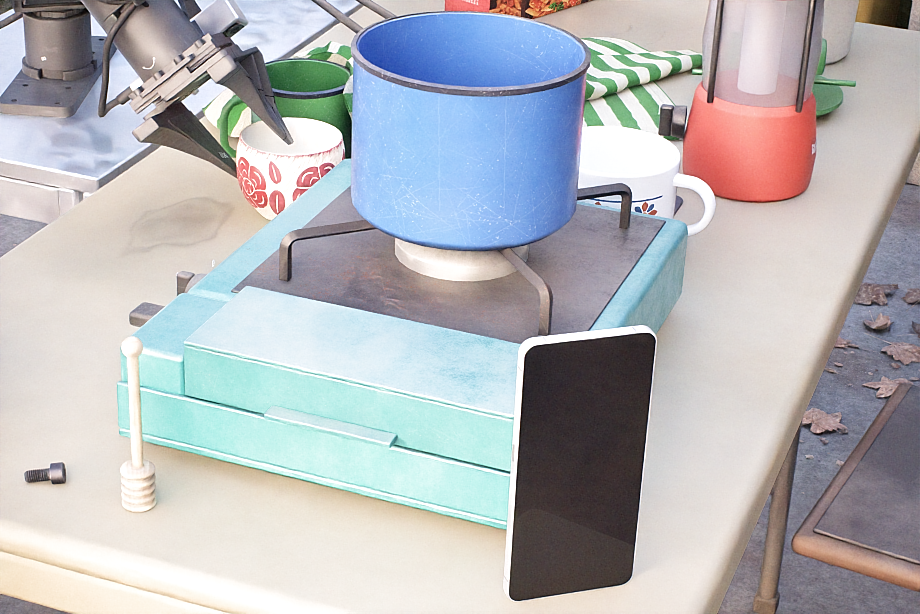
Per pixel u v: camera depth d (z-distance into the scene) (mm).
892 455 1721
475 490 1082
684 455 1194
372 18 1946
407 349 1116
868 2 3388
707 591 1067
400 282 1223
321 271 1232
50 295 1353
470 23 1272
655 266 1270
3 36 1906
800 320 1371
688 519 1128
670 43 1917
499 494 1077
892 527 1614
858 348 2898
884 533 1605
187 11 1535
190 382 1123
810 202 1566
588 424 1004
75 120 1711
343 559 1074
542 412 992
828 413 2713
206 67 1396
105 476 1142
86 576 1087
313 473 1118
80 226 1460
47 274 1383
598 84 1753
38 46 1761
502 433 1059
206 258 1419
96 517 1102
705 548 1101
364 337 1127
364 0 1326
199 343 1111
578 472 1017
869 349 2897
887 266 3169
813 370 1318
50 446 1170
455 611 1035
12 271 1385
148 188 1531
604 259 1268
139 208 1495
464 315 1185
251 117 1565
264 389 1106
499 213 1178
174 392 1136
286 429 1112
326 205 1332
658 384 1275
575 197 1230
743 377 1289
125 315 1331
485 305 1199
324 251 1260
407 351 1113
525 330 1170
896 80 1847
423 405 1070
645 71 1791
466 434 1068
